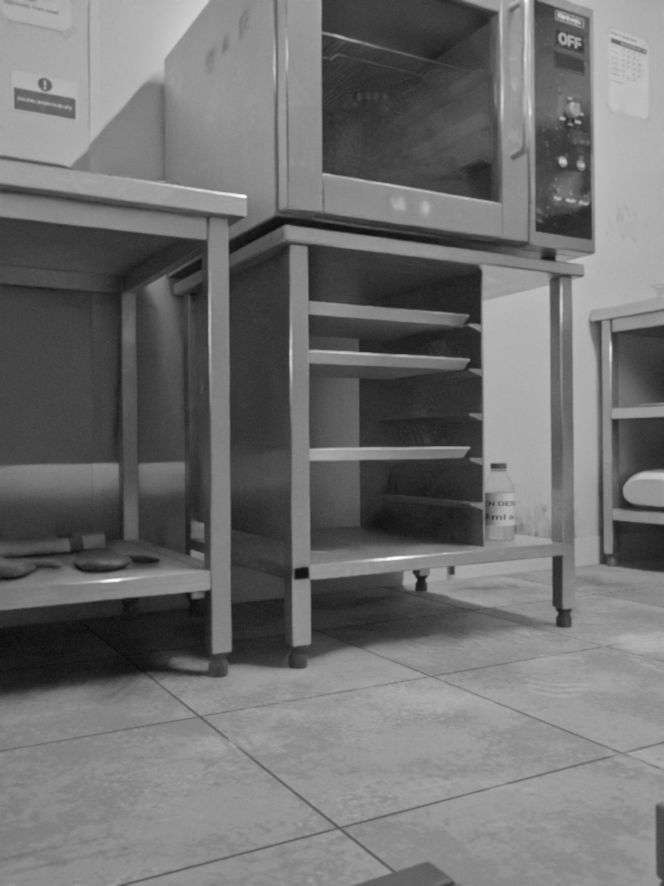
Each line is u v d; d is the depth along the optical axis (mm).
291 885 826
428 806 1003
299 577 1620
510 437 2801
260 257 1734
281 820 969
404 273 1909
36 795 1045
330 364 1753
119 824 963
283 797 1033
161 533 2217
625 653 1724
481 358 1892
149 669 1631
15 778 1099
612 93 3042
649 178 3136
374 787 1060
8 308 2035
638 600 2301
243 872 852
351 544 1962
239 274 1877
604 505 2942
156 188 1487
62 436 2095
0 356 2025
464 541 1950
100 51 2146
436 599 2340
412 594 2422
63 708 1392
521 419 2825
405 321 1838
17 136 2047
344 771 1113
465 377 1938
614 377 2923
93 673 1605
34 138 2067
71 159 2110
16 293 2044
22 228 1642
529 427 2842
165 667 1644
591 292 2987
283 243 1616
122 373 2094
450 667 1627
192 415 2124
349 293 2155
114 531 2157
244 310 1855
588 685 1498
